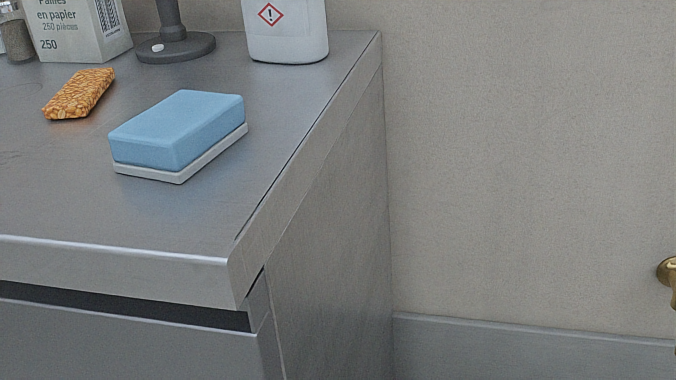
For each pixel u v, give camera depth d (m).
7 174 0.508
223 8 0.833
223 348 0.454
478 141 0.838
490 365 1.022
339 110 0.615
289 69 0.683
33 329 0.506
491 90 0.797
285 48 0.686
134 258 0.397
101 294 0.492
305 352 0.552
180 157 0.462
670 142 0.771
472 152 0.849
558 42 0.744
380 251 0.881
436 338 1.021
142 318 0.463
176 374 0.485
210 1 0.833
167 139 0.455
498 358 1.009
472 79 0.796
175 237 0.404
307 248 0.539
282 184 0.467
